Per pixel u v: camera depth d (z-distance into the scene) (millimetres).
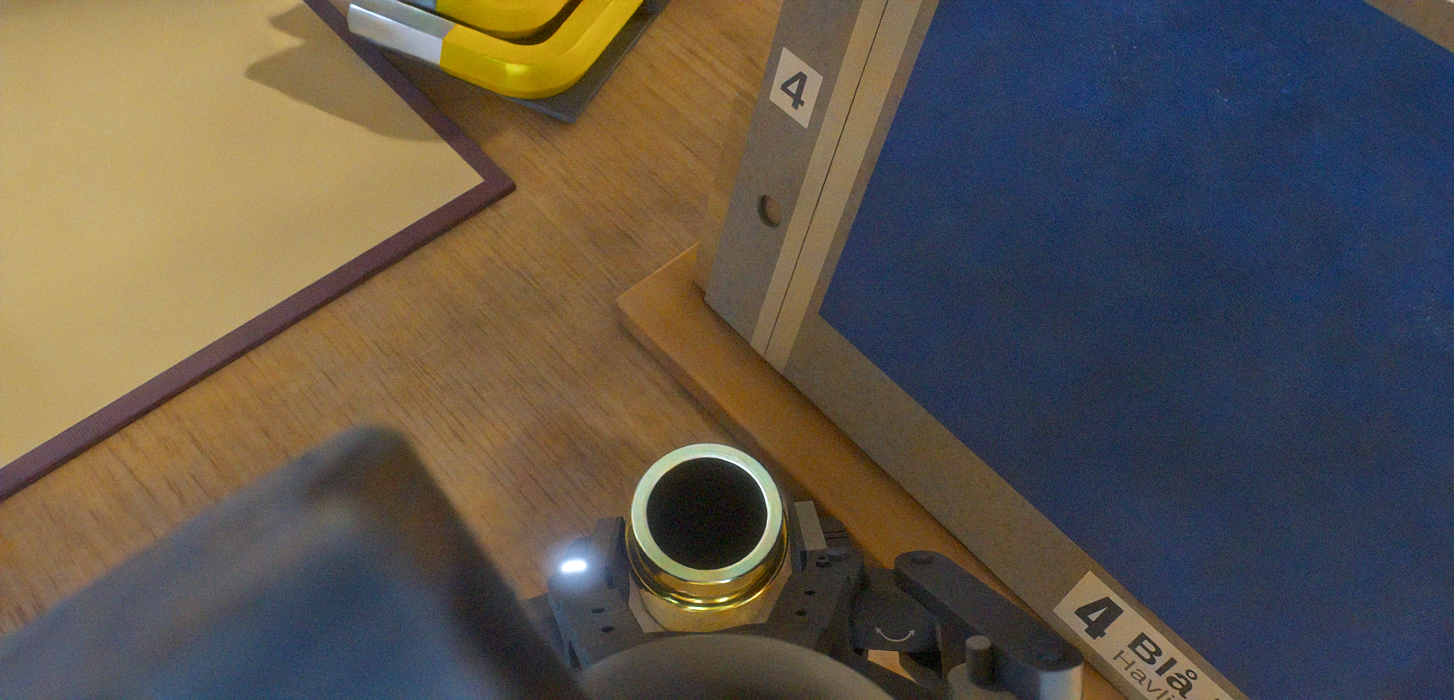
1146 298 220
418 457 67
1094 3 200
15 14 404
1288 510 217
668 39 420
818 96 262
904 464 300
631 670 143
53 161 366
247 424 320
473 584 61
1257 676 241
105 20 404
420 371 332
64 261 344
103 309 334
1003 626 200
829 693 140
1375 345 190
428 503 62
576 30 386
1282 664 235
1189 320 215
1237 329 208
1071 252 228
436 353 336
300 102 386
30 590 289
